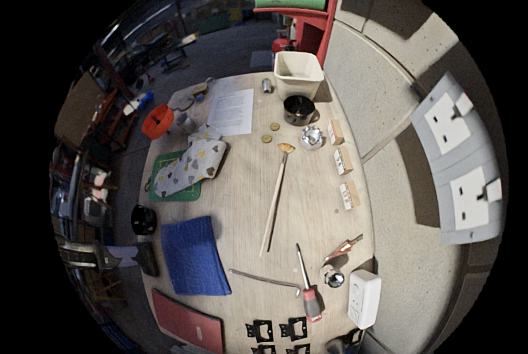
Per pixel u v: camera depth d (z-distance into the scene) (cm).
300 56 32.6
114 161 134.3
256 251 25.0
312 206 27.6
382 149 22.2
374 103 21.7
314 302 19.8
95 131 80.6
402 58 10.1
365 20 11.7
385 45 11.7
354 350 16.3
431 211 11.3
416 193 14.5
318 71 29.2
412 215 15.1
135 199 116.8
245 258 24.5
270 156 30.7
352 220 26.6
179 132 33.2
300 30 49.8
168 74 199.8
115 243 95.9
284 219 26.8
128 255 15.3
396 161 18.8
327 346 15.9
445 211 6.7
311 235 25.9
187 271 22.6
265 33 250.7
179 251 23.6
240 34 256.8
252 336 18.2
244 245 25.3
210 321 18.4
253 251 25.0
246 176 29.3
